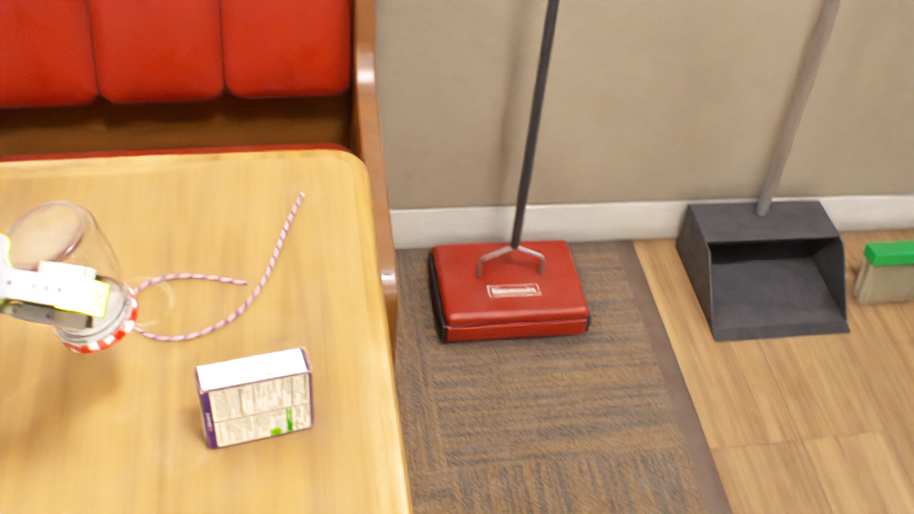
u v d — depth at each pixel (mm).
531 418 1781
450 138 1897
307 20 1466
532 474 1695
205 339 879
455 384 1825
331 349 882
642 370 1877
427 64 1775
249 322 897
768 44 1833
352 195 1031
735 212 2038
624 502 1664
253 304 913
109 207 994
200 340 878
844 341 1963
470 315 1851
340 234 988
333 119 1654
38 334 869
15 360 845
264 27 1463
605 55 1808
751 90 1905
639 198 2067
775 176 1963
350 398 844
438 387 1818
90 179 1023
